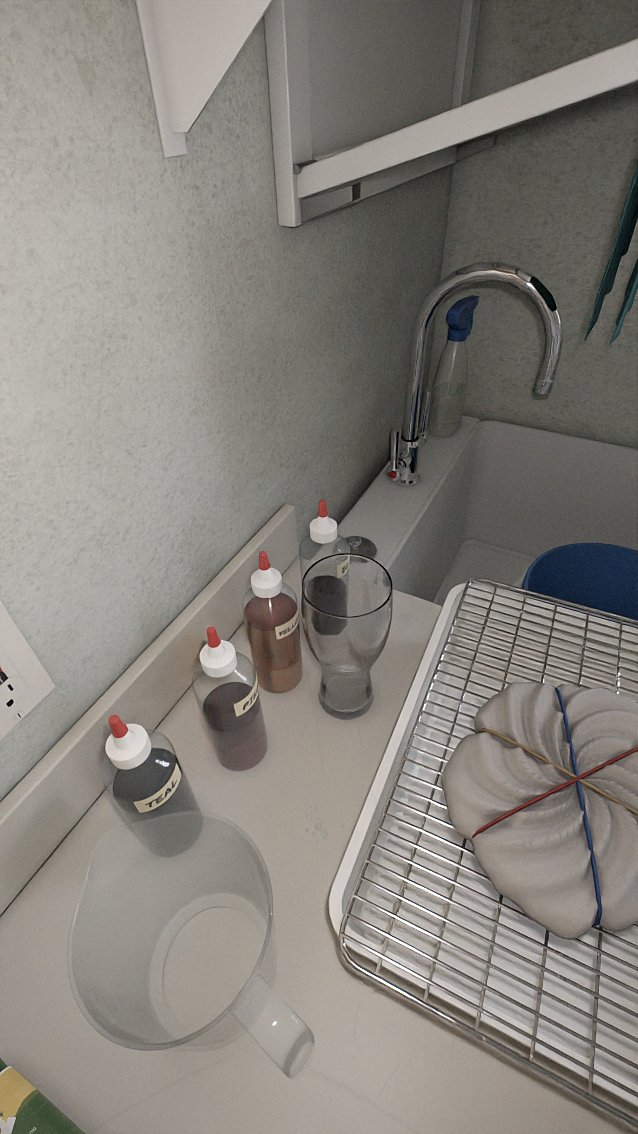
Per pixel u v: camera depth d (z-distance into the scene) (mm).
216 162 419
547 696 435
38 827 445
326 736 549
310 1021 384
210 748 543
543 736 410
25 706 409
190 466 506
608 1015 379
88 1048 376
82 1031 383
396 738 464
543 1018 321
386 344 856
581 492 1098
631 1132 339
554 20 724
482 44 772
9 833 417
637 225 815
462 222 922
